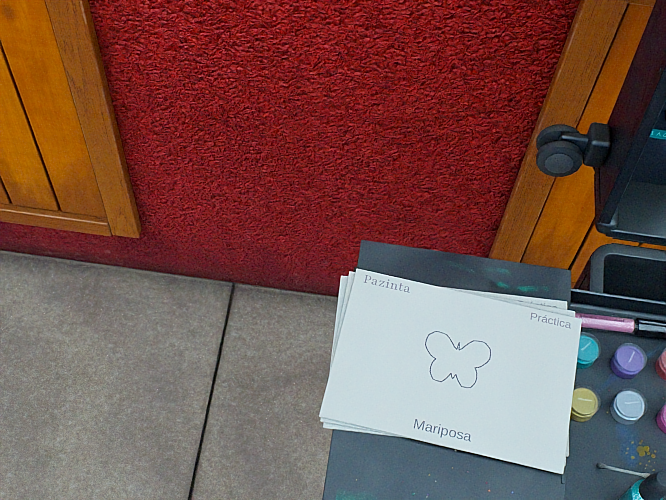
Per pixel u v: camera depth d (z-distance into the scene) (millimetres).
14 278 2030
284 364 1965
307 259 1927
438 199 1691
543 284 943
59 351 1956
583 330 986
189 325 1997
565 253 1759
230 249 1933
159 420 1897
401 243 1830
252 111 1550
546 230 1704
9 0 1383
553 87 1380
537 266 952
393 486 841
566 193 1603
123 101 1571
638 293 1102
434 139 1550
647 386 959
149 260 2016
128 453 1862
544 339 906
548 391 881
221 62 1459
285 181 1705
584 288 1050
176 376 1942
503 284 941
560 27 1309
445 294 924
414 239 1812
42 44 1455
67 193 1806
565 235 1709
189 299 2025
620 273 1071
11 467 1839
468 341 902
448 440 855
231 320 2007
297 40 1397
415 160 1604
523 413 870
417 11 1318
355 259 1903
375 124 1537
